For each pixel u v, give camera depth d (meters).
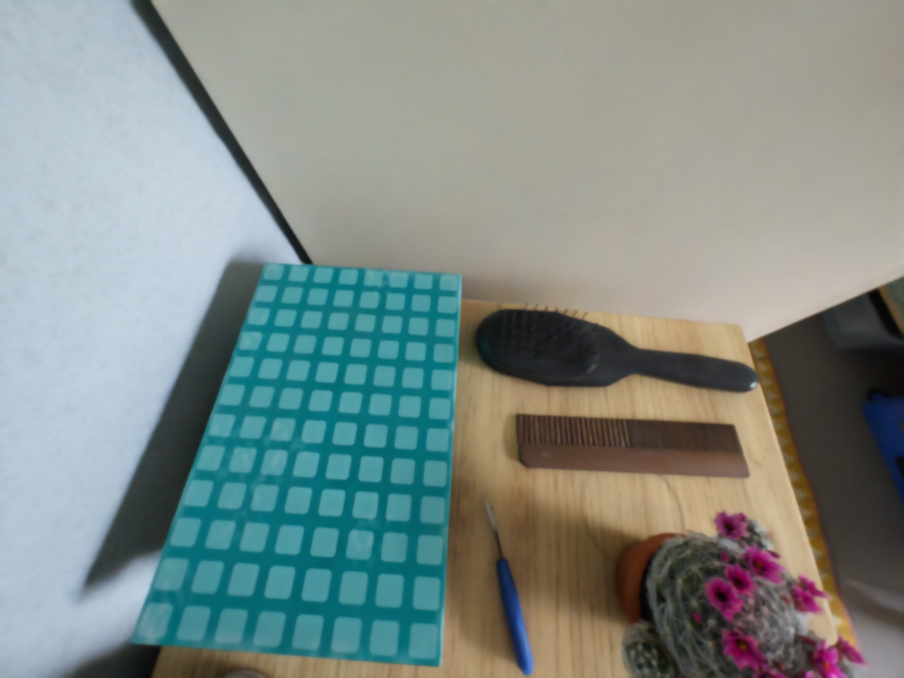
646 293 0.354
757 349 1.306
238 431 0.193
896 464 1.110
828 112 0.177
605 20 0.151
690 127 0.191
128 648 0.202
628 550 0.218
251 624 0.156
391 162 0.234
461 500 0.239
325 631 0.155
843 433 1.181
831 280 0.304
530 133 0.204
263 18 0.164
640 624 0.170
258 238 0.291
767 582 0.145
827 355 1.307
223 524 0.173
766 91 0.171
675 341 0.294
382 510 0.177
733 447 0.254
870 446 1.163
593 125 0.196
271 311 0.226
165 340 0.207
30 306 0.140
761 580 0.145
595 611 0.213
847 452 1.154
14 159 0.131
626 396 0.273
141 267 0.187
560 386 0.268
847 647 0.151
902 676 0.908
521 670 0.195
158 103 0.188
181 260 0.213
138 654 0.209
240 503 0.177
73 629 0.169
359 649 0.153
